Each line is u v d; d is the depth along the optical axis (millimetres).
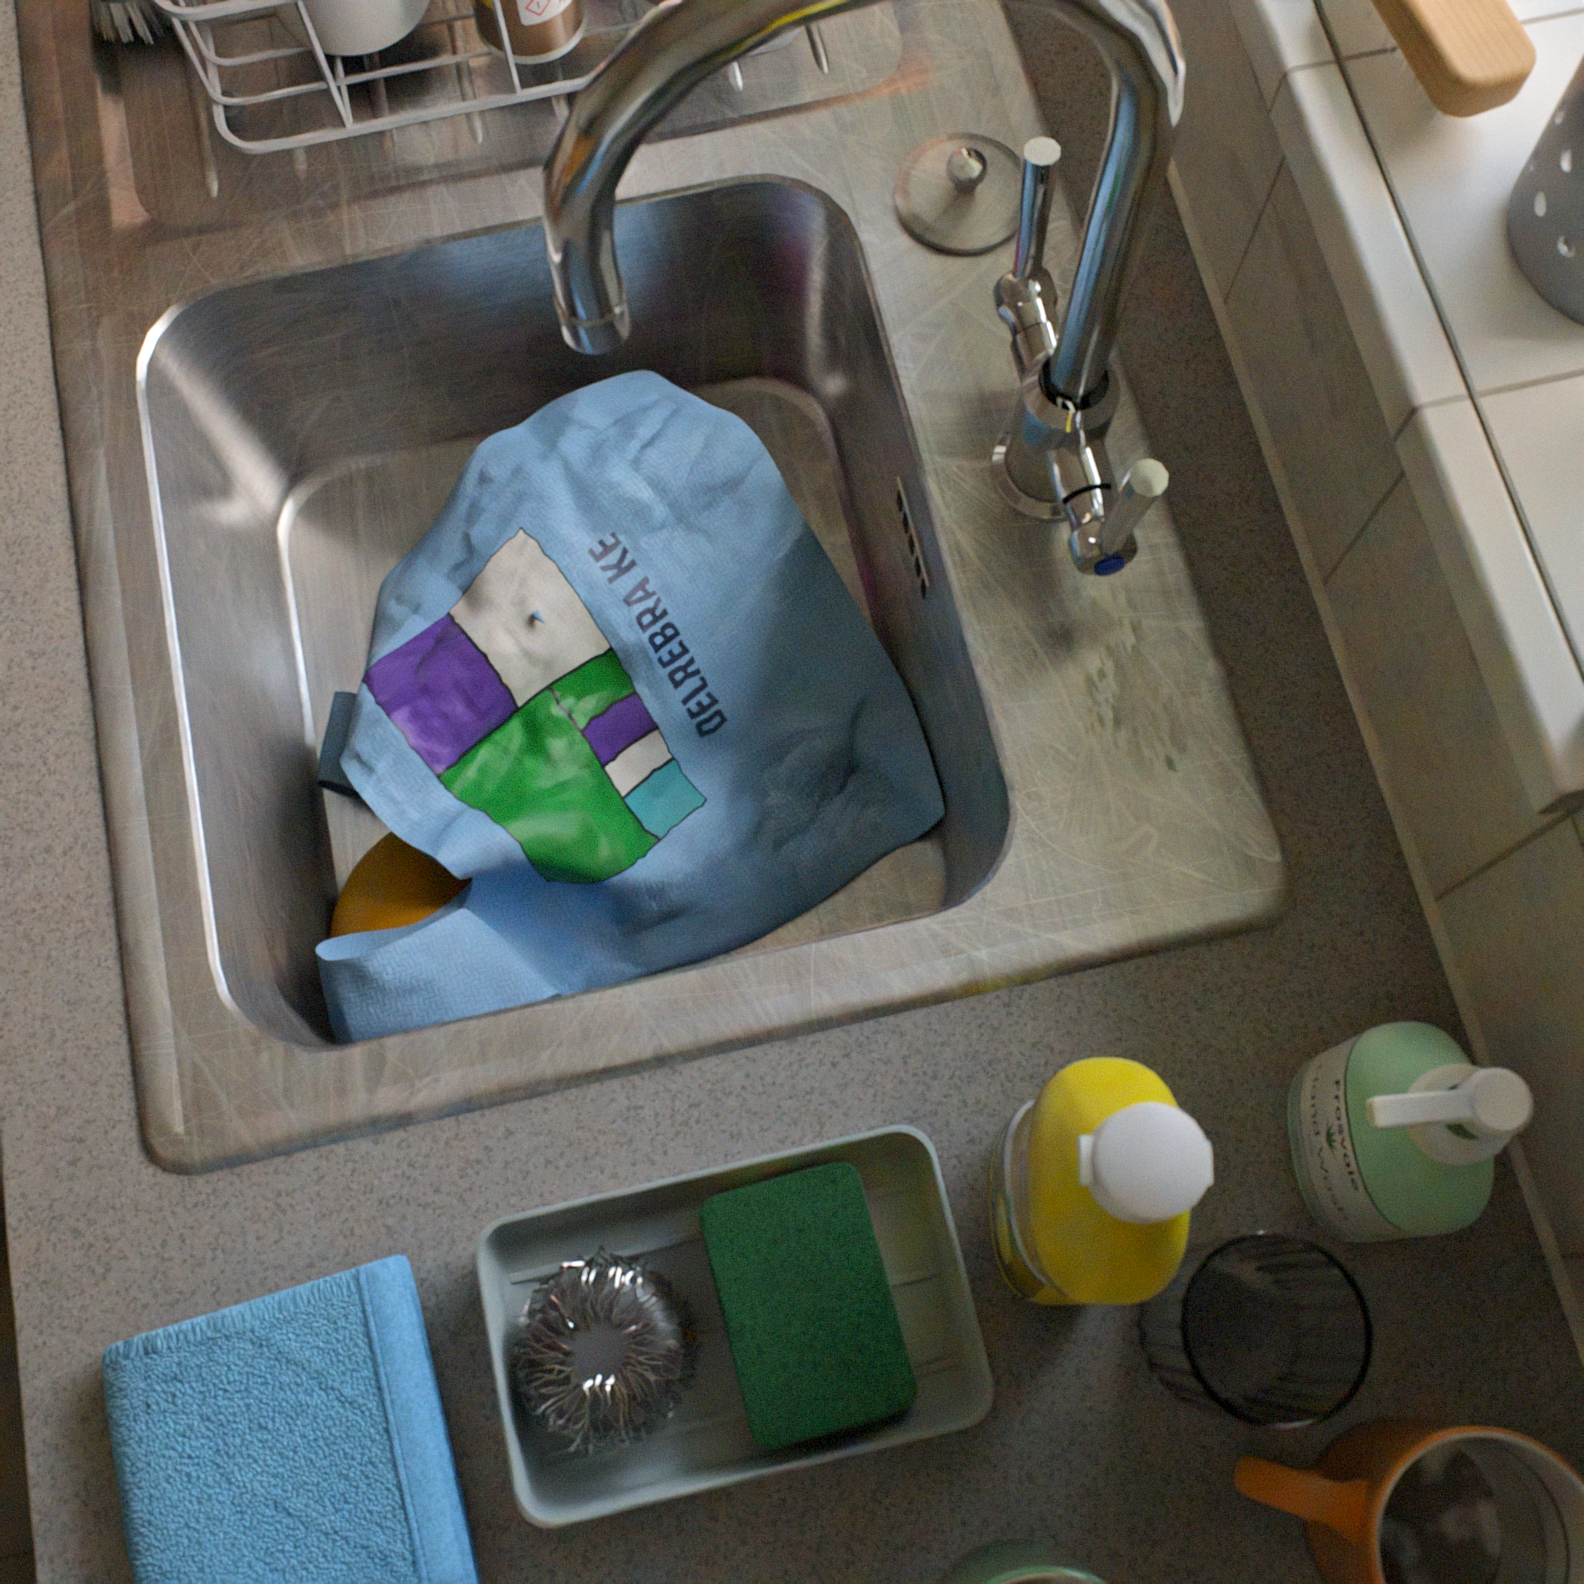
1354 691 754
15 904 741
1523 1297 681
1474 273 627
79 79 868
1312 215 660
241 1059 716
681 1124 707
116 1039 722
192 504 846
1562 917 618
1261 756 751
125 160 858
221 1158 703
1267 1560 654
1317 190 651
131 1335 686
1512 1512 637
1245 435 798
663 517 852
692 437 861
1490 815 656
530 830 811
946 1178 699
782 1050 716
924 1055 714
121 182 852
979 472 792
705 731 882
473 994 804
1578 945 611
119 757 756
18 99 868
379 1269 671
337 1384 658
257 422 922
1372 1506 573
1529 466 603
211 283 831
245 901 783
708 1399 672
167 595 783
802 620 889
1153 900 730
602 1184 701
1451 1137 567
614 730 864
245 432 918
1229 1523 658
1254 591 774
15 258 840
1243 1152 700
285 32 882
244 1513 644
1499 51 616
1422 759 706
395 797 810
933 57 862
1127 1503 661
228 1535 641
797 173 843
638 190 842
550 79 868
